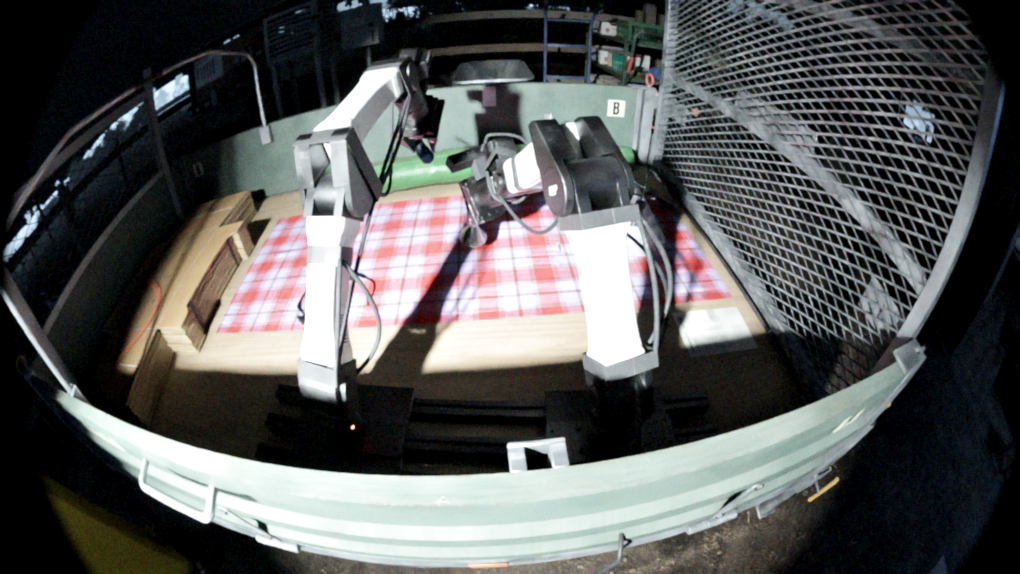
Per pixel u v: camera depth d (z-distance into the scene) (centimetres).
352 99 46.8
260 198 127.9
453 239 101.1
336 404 47.1
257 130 108.9
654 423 56.6
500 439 56.9
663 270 91.9
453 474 55.1
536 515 31.9
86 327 48.3
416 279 89.2
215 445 52.1
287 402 61.3
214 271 81.1
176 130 185.9
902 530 57.4
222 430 55.0
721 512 44.1
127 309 63.5
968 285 95.6
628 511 34.4
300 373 46.6
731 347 73.3
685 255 96.6
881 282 173.5
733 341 74.5
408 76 55.1
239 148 111.3
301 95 584.8
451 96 116.4
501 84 115.8
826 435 36.4
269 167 120.2
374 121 50.5
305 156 42.4
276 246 101.3
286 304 82.6
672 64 104.1
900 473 78.9
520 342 75.6
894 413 102.6
